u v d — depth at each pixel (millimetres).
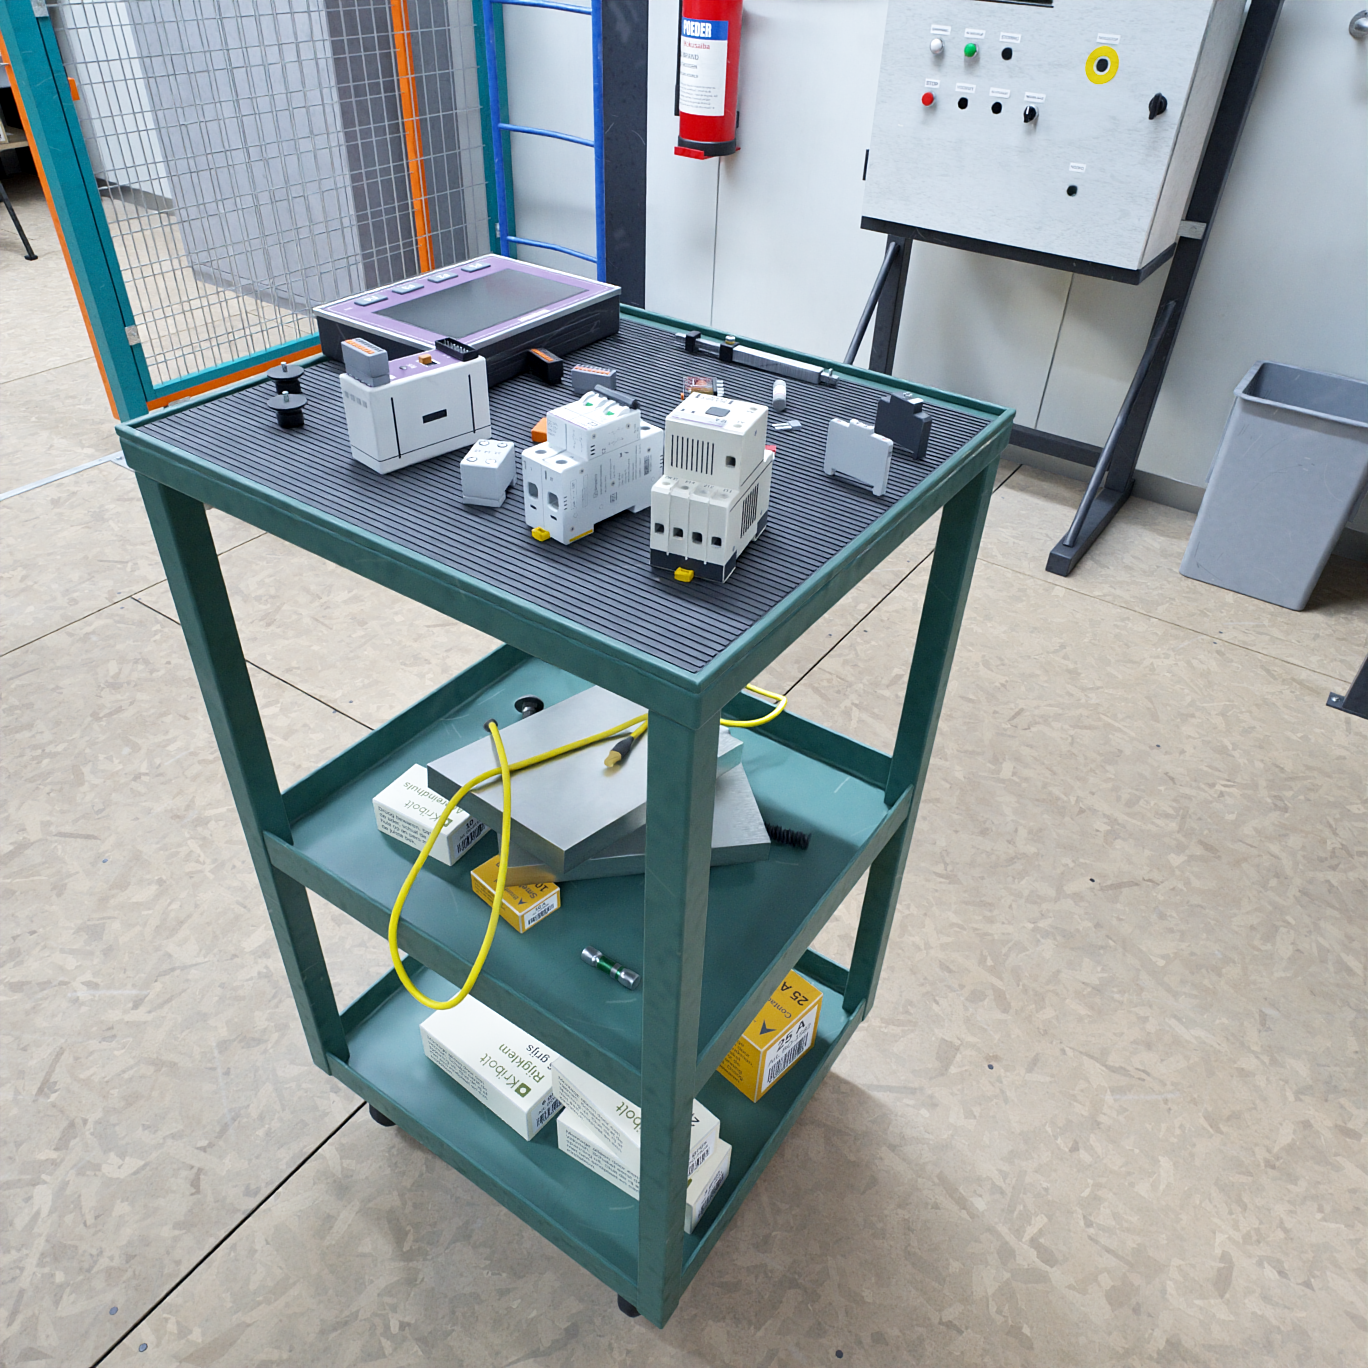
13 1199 1191
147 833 1636
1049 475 2761
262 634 2062
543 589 600
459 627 2107
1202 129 2082
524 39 3031
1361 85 2056
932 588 916
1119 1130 1310
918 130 2169
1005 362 2704
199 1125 1267
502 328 820
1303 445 2109
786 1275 1159
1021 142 2073
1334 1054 1409
